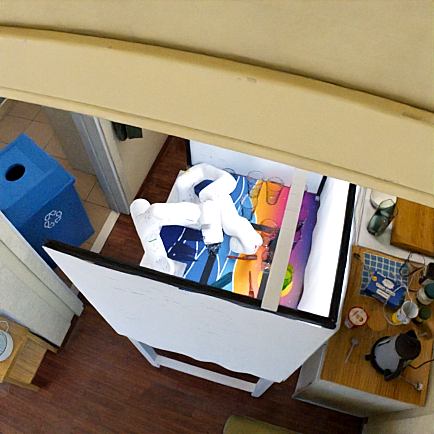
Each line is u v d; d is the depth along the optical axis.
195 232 1.953
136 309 1.178
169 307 1.057
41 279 2.068
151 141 3.080
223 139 0.237
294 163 0.233
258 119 0.213
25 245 1.846
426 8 0.140
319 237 1.654
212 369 2.487
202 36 0.192
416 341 1.497
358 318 1.670
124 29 0.203
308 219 1.985
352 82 0.185
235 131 0.227
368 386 1.619
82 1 0.194
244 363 1.428
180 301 0.966
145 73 0.211
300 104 0.194
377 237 2.013
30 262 1.924
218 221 1.489
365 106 0.181
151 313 1.172
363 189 2.175
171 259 1.880
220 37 0.189
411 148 0.191
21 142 2.379
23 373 2.315
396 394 1.595
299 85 0.186
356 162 0.214
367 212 2.091
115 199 2.925
